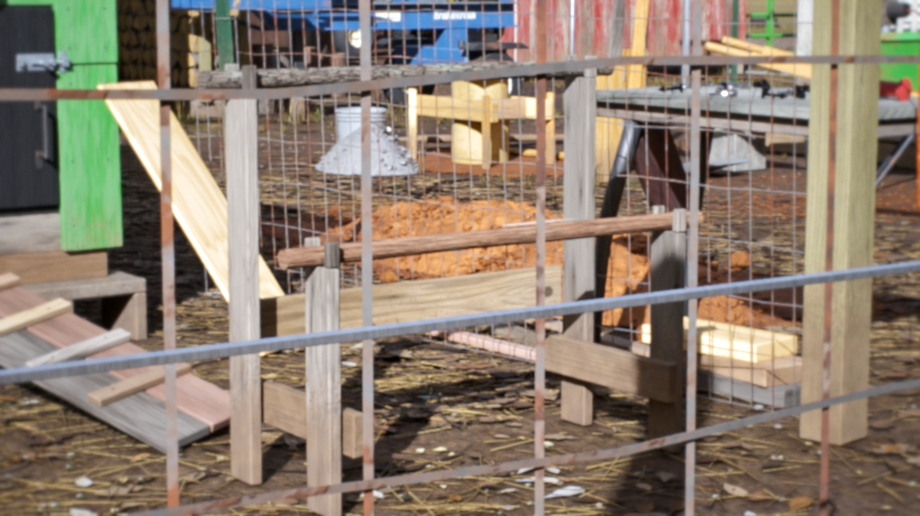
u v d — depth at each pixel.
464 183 7.592
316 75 3.084
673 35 16.124
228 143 3.046
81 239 4.300
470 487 3.093
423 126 10.646
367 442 0.435
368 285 0.430
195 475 3.141
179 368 3.517
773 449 3.346
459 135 8.474
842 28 3.261
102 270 4.362
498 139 8.463
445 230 5.460
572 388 3.517
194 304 4.724
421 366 3.996
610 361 3.367
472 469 0.451
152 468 3.207
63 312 3.679
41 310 3.639
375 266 5.420
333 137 9.895
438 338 4.372
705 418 3.581
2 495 3.012
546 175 7.944
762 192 7.390
